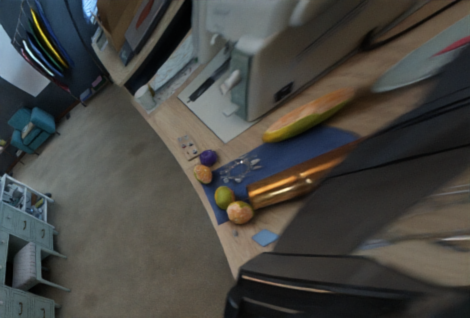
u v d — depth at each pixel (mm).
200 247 1336
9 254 2558
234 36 535
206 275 1255
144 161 1945
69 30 2618
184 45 884
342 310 194
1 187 2576
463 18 449
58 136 3685
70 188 2841
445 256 368
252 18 484
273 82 519
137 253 1785
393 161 215
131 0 1115
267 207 492
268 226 479
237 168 573
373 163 220
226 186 542
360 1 470
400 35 492
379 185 215
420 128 217
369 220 210
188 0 928
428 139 212
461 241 368
